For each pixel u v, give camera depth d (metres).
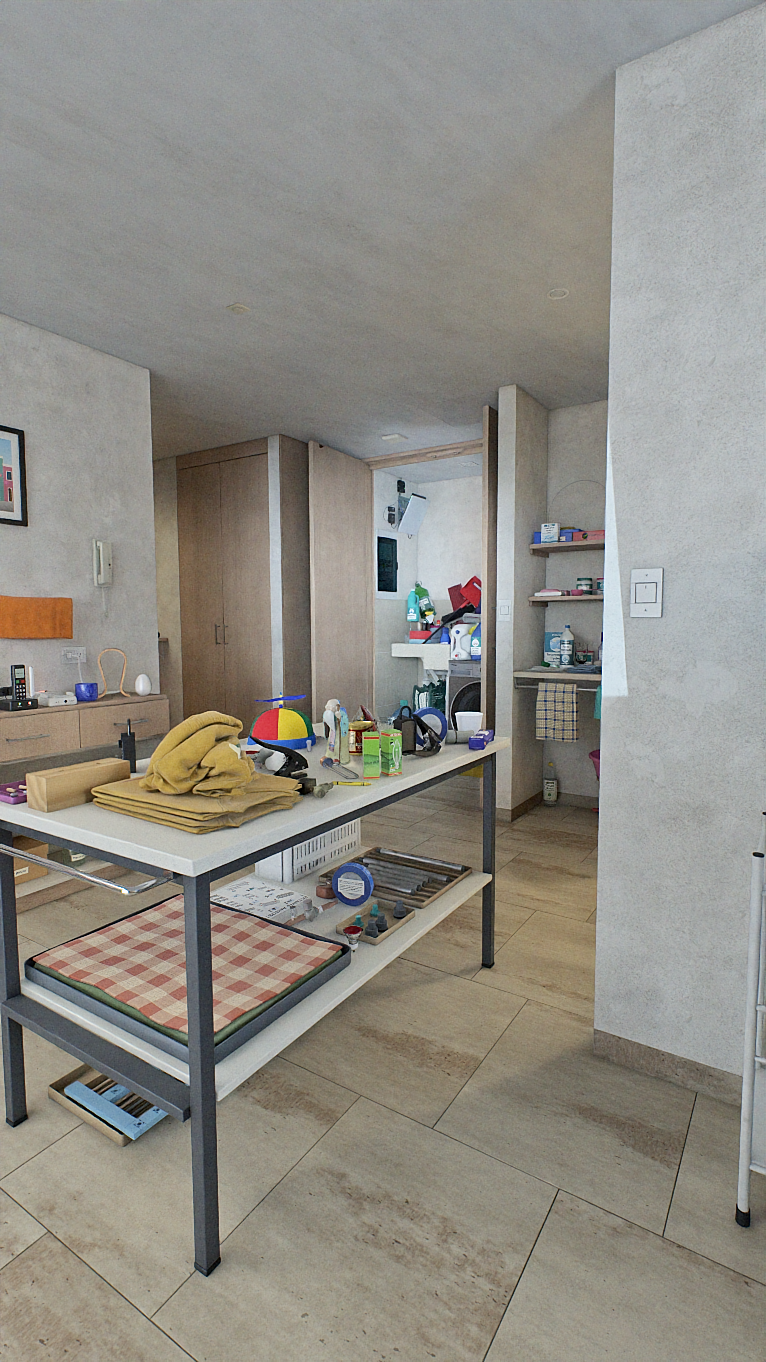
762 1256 1.167
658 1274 1.135
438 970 2.131
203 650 4.972
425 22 1.396
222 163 1.821
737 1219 1.230
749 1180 1.219
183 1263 1.158
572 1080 1.617
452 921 2.481
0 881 1.425
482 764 2.219
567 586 3.960
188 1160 1.380
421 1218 1.244
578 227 2.121
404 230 2.134
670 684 1.544
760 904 1.174
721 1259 1.161
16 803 1.347
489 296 2.568
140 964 1.486
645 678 1.573
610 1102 1.542
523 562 3.705
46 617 2.813
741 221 1.402
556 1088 1.589
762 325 1.395
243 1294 1.104
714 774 1.507
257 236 2.164
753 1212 1.254
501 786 3.722
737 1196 1.289
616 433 1.570
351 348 3.049
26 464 2.803
